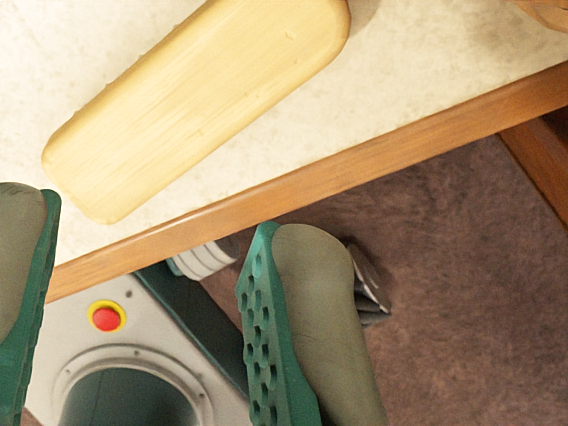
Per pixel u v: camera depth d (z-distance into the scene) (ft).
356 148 0.926
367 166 0.930
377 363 4.557
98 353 2.958
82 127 0.841
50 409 3.155
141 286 2.837
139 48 0.928
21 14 0.940
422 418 4.651
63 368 3.029
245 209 0.986
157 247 1.035
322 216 4.244
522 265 4.127
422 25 0.852
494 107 0.872
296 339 0.294
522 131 1.944
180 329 2.886
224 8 0.757
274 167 0.955
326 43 0.749
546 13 0.618
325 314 0.303
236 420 2.986
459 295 4.272
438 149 0.905
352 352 0.294
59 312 2.945
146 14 0.909
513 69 0.852
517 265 4.133
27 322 0.289
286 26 0.750
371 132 0.913
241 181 0.972
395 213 4.152
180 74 0.791
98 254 1.060
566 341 4.256
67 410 2.857
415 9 0.847
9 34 0.954
